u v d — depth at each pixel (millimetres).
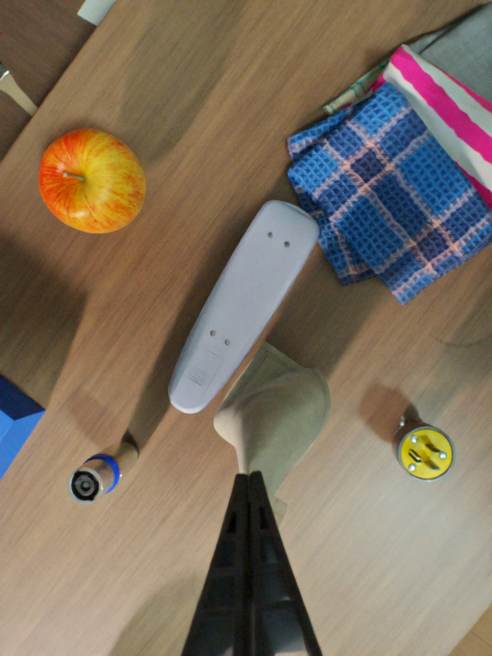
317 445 391
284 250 371
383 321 387
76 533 411
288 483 393
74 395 412
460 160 362
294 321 394
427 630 381
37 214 418
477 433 379
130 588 406
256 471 195
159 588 403
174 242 405
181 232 404
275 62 398
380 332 387
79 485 318
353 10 392
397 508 384
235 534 166
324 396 327
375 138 357
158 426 405
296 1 397
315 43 395
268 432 235
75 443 412
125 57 411
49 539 413
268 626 139
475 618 377
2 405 374
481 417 378
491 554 376
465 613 378
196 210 403
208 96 403
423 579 381
